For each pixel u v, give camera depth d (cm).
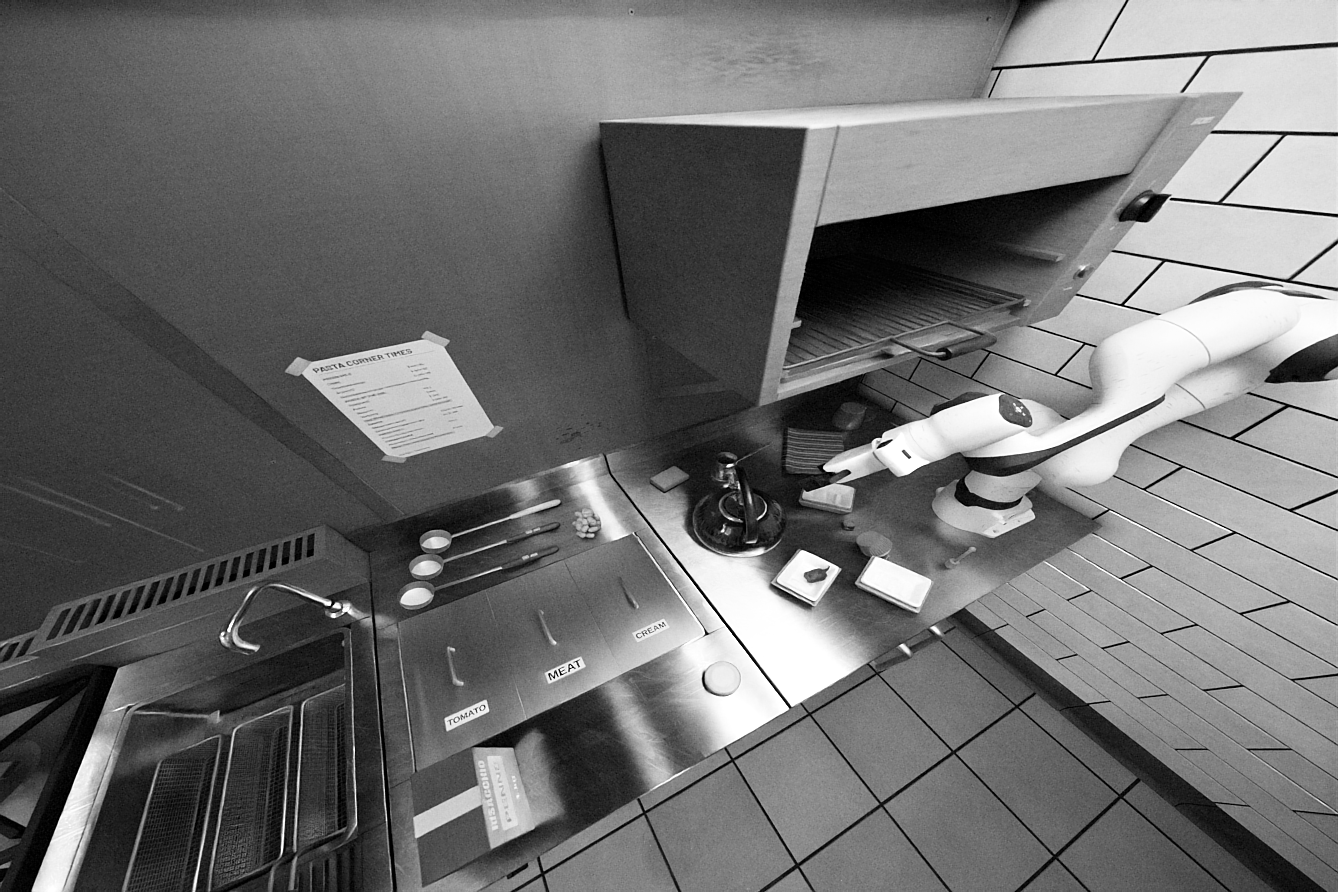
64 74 39.0
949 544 98.3
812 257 89.5
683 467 122.2
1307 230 60.0
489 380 83.0
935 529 101.7
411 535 104.8
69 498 66.3
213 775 73.4
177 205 48.1
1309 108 55.6
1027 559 94.4
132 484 68.8
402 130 51.4
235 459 73.0
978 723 137.3
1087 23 67.6
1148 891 107.6
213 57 41.8
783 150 34.7
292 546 87.7
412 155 53.5
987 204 69.1
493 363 80.6
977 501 94.0
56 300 49.6
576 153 60.9
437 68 48.8
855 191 38.1
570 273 73.8
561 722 73.1
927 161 39.0
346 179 52.5
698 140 42.5
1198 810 116.5
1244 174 62.3
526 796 65.4
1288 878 105.0
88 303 51.0
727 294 51.1
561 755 69.4
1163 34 62.2
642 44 55.0
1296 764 92.1
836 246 90.1
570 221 67.5
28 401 55.4
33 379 54.0
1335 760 86.1
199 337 58.1
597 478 120.1
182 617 80.7
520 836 57.8
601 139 60.9
